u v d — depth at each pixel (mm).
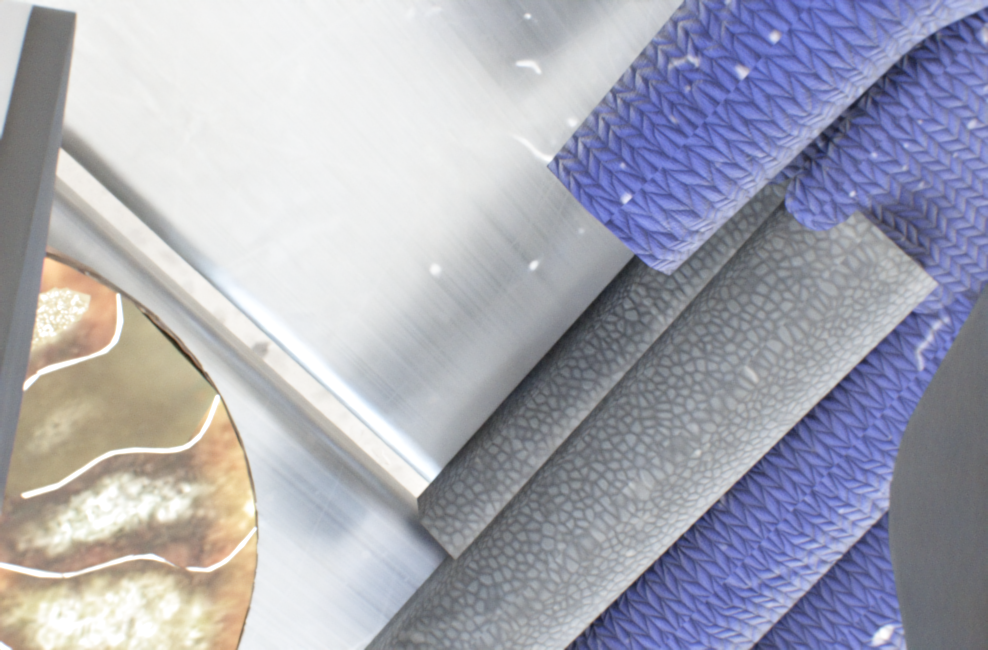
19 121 76
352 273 217
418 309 224
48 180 82
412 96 208
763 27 193
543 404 227
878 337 220
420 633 225
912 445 101
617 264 233
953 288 227
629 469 219
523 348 234
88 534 203
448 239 221
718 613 235
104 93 193
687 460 218
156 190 201
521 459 227
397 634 228
